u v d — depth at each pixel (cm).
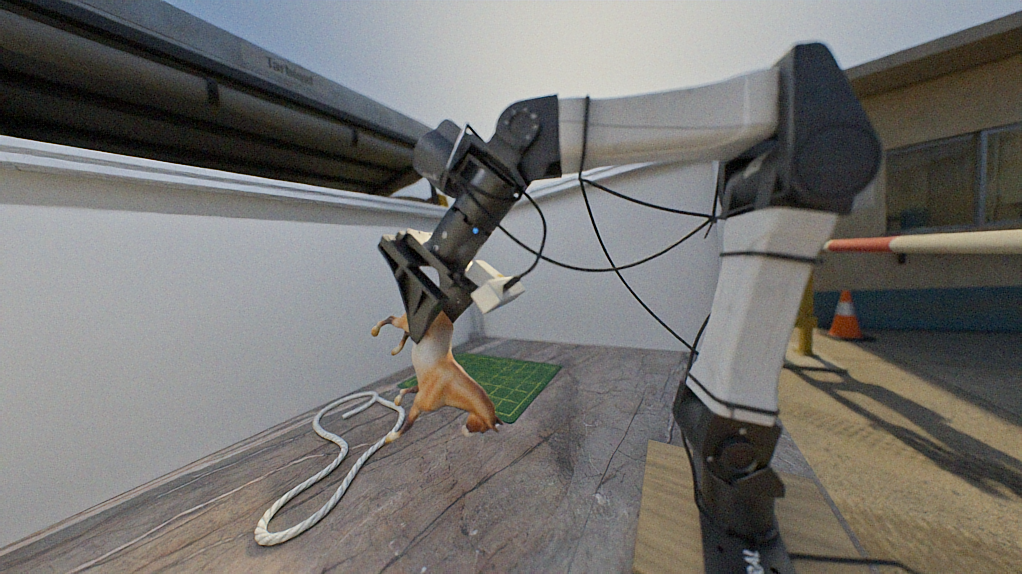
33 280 32.6
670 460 33.2
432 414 54.7
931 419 117.4
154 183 41.7
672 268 70.6
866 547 73.1
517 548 25.6
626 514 27.8
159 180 40.9
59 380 33.9
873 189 221.7
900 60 173.7
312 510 32.4
